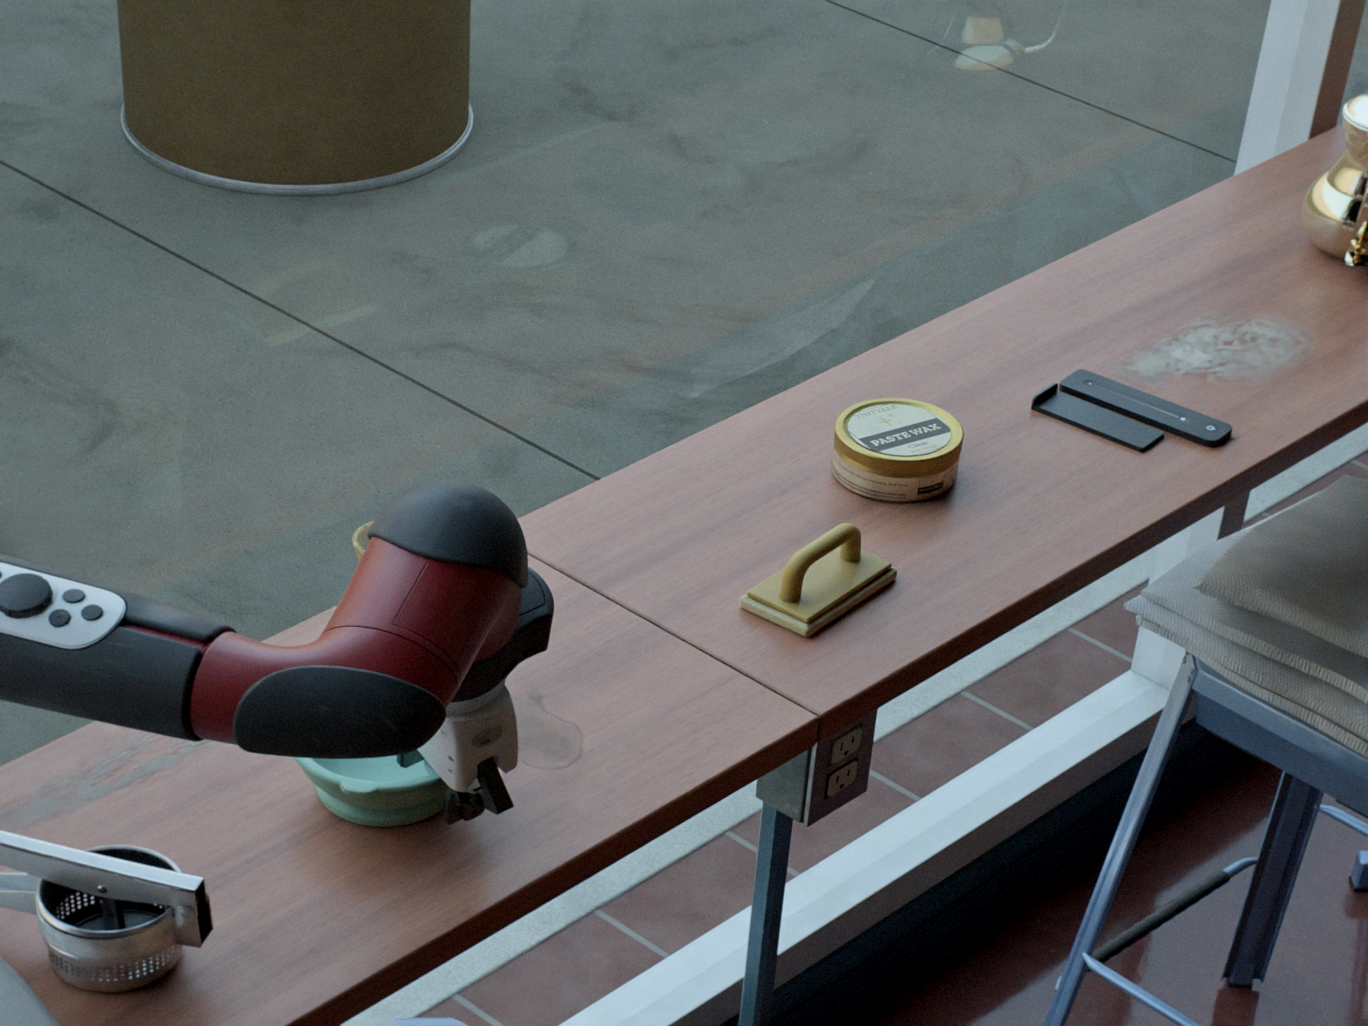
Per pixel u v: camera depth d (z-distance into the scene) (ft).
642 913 10.949
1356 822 10.605
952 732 11.941
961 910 11.327
